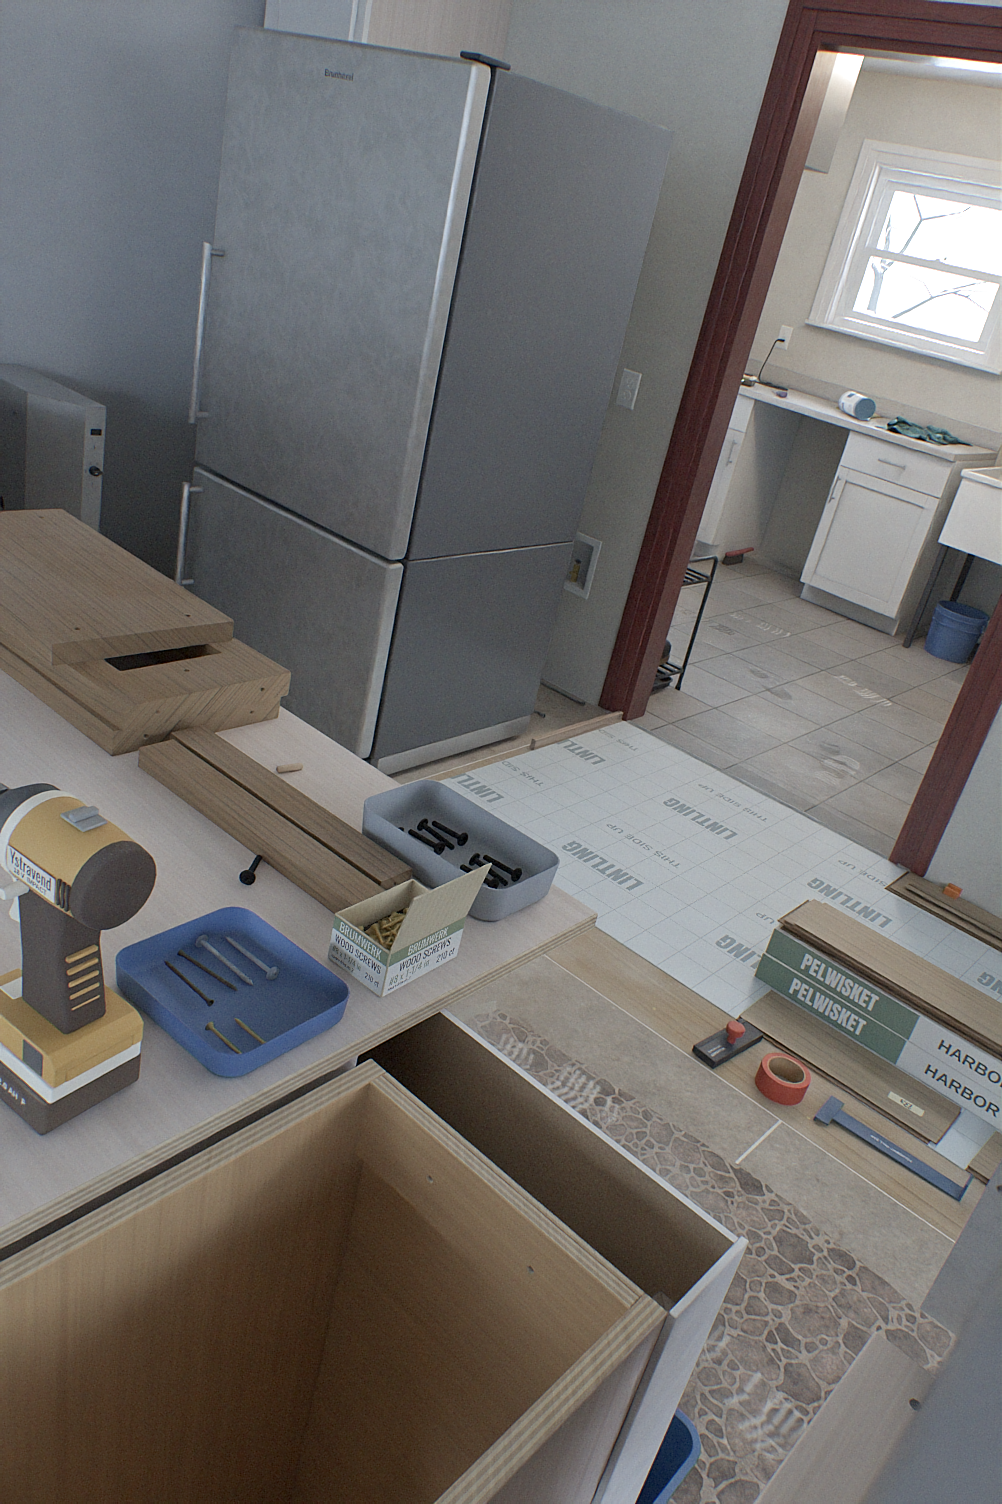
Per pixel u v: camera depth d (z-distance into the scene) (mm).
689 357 3492
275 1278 904
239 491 3134
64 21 3134
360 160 2594
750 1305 1865
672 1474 1233
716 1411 1683
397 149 2517
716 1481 1588
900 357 5798
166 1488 924
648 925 2816
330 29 3337
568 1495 768
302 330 2835
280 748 1289
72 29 3158
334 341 2770
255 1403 976
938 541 5259
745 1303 1866
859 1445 653
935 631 5430
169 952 926
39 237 3337
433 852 1079
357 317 2704
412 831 1169
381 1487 1014
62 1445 783
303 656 3101
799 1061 2387
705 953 2758
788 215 3306
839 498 5570
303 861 1055
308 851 1072
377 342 2678
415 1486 978
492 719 3451
